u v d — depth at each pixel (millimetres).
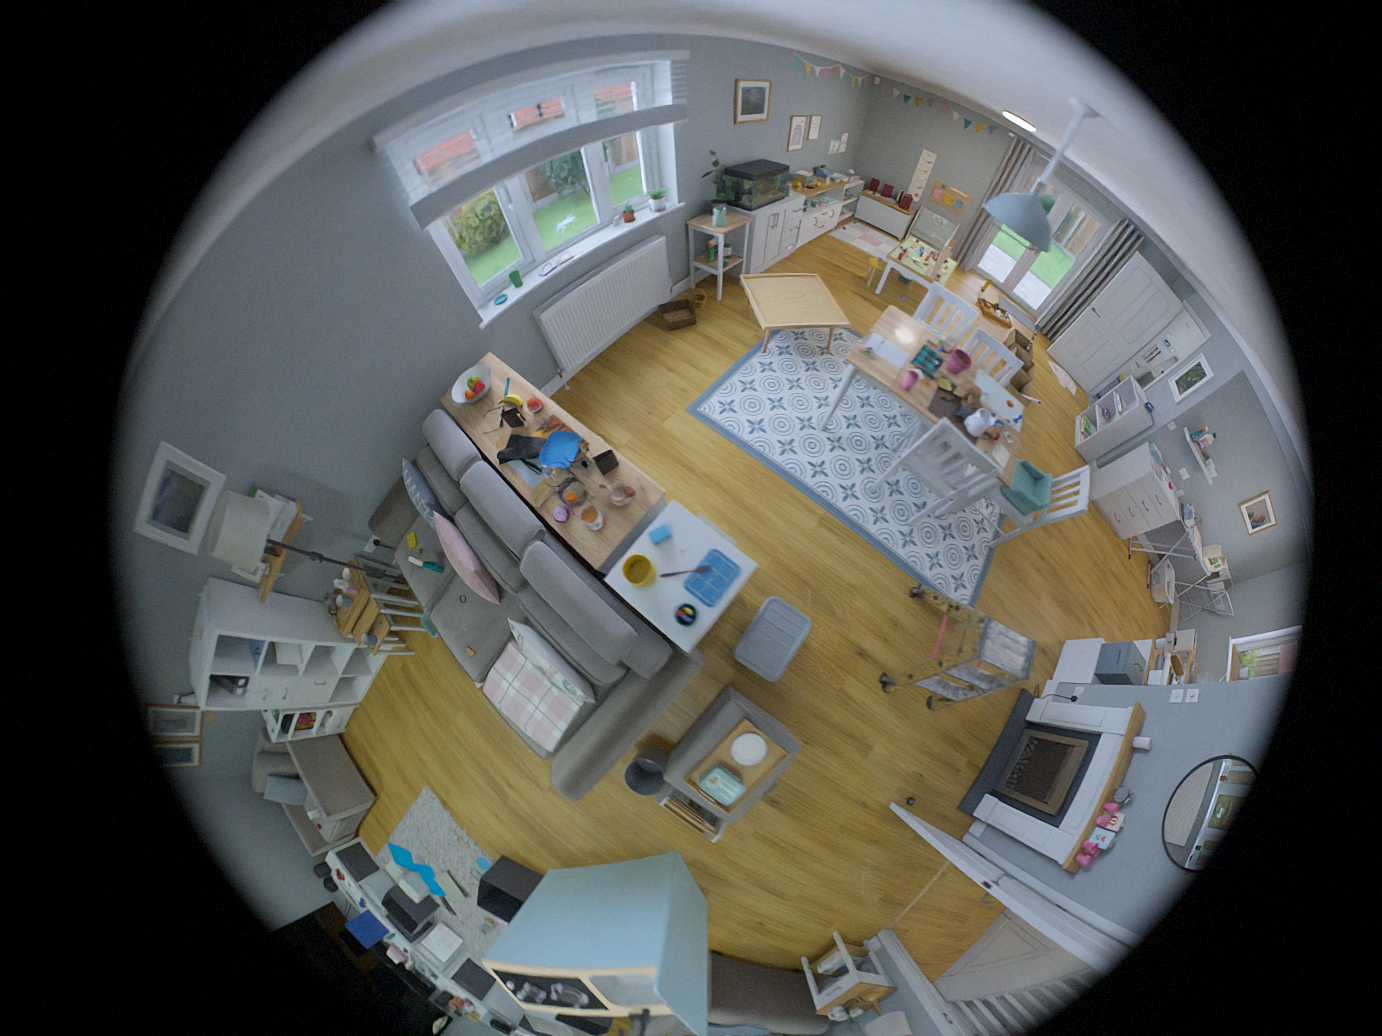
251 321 399
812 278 2517
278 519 860
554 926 801
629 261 1998
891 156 2684
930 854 1344
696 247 2548
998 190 2045
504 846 1376
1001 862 933
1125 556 2013
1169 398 1205
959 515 2153
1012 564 2028
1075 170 1094
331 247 563
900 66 986
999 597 1950
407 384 1368
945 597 1602
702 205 2180
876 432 2360
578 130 979
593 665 1142
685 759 1323
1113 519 2030
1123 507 1856
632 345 2620
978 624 1225
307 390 831
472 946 898
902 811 1384
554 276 1742
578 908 962
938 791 1523
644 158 1608
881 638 1893
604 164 1445
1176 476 1332
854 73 1548
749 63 1108
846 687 1803
